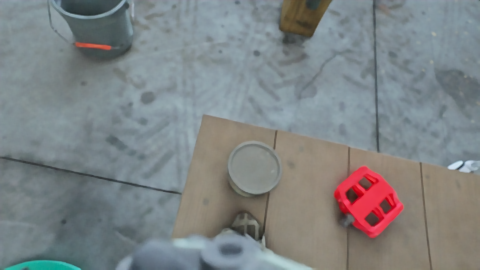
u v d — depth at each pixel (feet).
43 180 4.177
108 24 4.434
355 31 6.133
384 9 6.518
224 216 1.730
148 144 4.581
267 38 5.754
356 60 5.820
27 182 4.140
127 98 4.850
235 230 1.636
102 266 3.849
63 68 4.918
